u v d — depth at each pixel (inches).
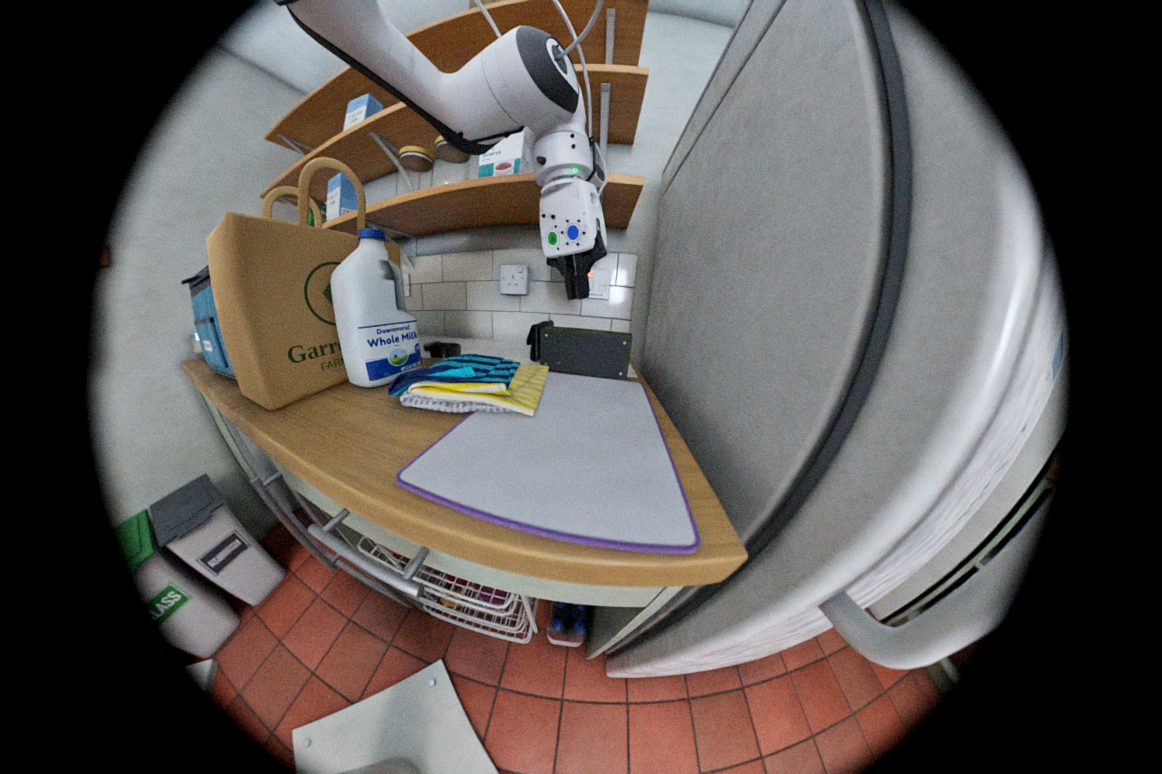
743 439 6.32
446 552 4.15
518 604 21.55
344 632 11.17
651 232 20.72
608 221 19.44
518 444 6.86
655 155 17.50
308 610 10.97
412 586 4.44
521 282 22.22
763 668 11.13
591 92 10.97
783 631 3.69
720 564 3.41
